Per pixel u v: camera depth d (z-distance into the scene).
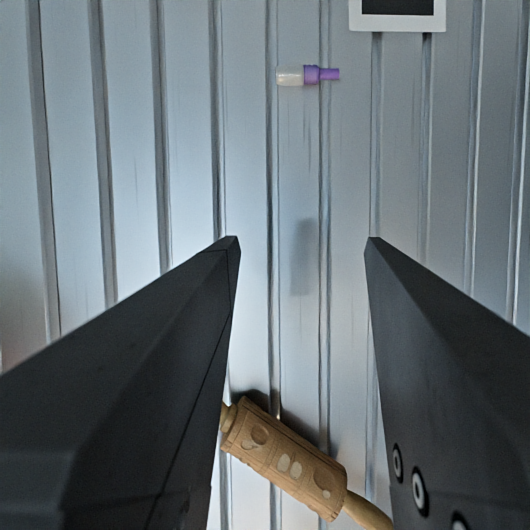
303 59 0.228
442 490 0.055
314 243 0.239
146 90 0.219
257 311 0.239
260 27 0.224
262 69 0.226
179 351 0.064
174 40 0.219
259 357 0.242
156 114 0.223
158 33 0.228
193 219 0.229
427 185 0.247
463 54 0.240
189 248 0.230
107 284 0.229
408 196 0.244
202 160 0.227
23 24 0.209
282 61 0.227
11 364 0.224
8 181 0.215
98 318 0.061
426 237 0.250
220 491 0.248
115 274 0.238
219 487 0.247
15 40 0.209
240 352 0.240
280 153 0.232
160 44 0.229
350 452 0.255
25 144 0.214
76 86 0.215
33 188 0.217
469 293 0.258
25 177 0.216
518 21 0.242
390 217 0.244
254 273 0.237
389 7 0.231
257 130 0.229
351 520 0.260
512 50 0.243
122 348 0.052
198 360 0.075
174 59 0.220
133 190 0.223
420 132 0.242
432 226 0.248
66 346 0.053
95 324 0.059
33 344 0.225
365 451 0.257
